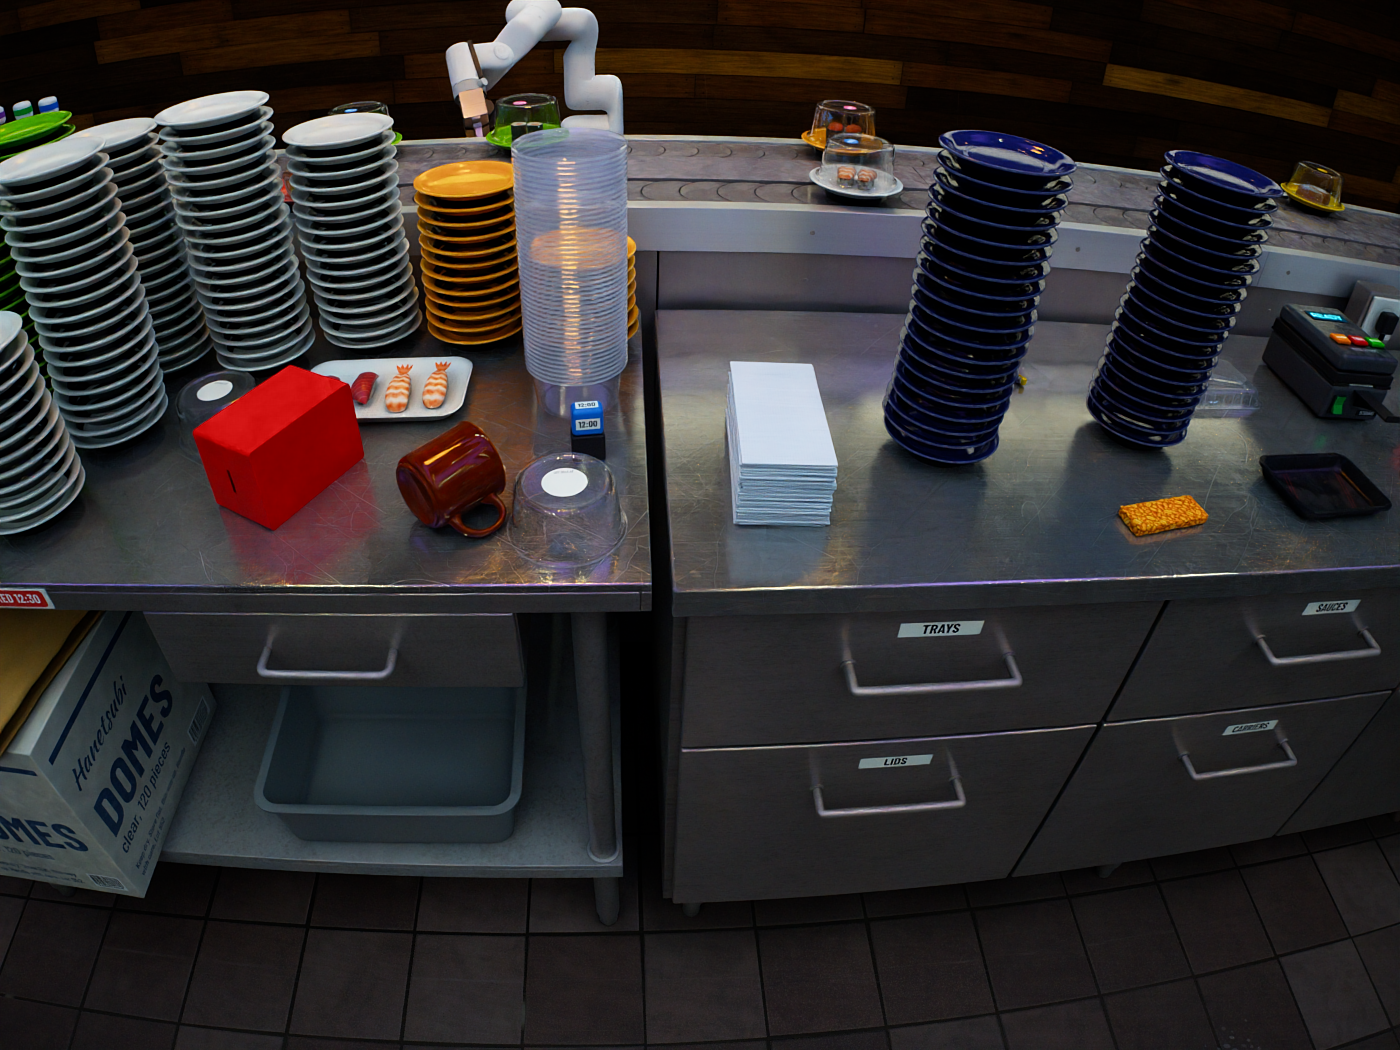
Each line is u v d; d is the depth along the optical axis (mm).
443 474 891
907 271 1354
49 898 1415
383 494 985
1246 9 3097
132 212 1003
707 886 1317
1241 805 1319
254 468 876
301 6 2990
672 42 3211
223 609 882
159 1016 1279
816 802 1132
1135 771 1202
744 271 1343
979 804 1216
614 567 906
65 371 982
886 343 1300
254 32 3031
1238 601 974
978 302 906
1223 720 1140
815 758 1107
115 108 3139
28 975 1290
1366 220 1594
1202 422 1178
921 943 1472
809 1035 1345
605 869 1320
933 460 1024
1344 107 3355
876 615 942
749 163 1442
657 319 1330
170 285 1176
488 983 1395
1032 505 1009
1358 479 1065
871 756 1113
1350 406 1192
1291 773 1271
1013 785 1191
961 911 1521
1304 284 1366
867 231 1296
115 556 887
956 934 1484
